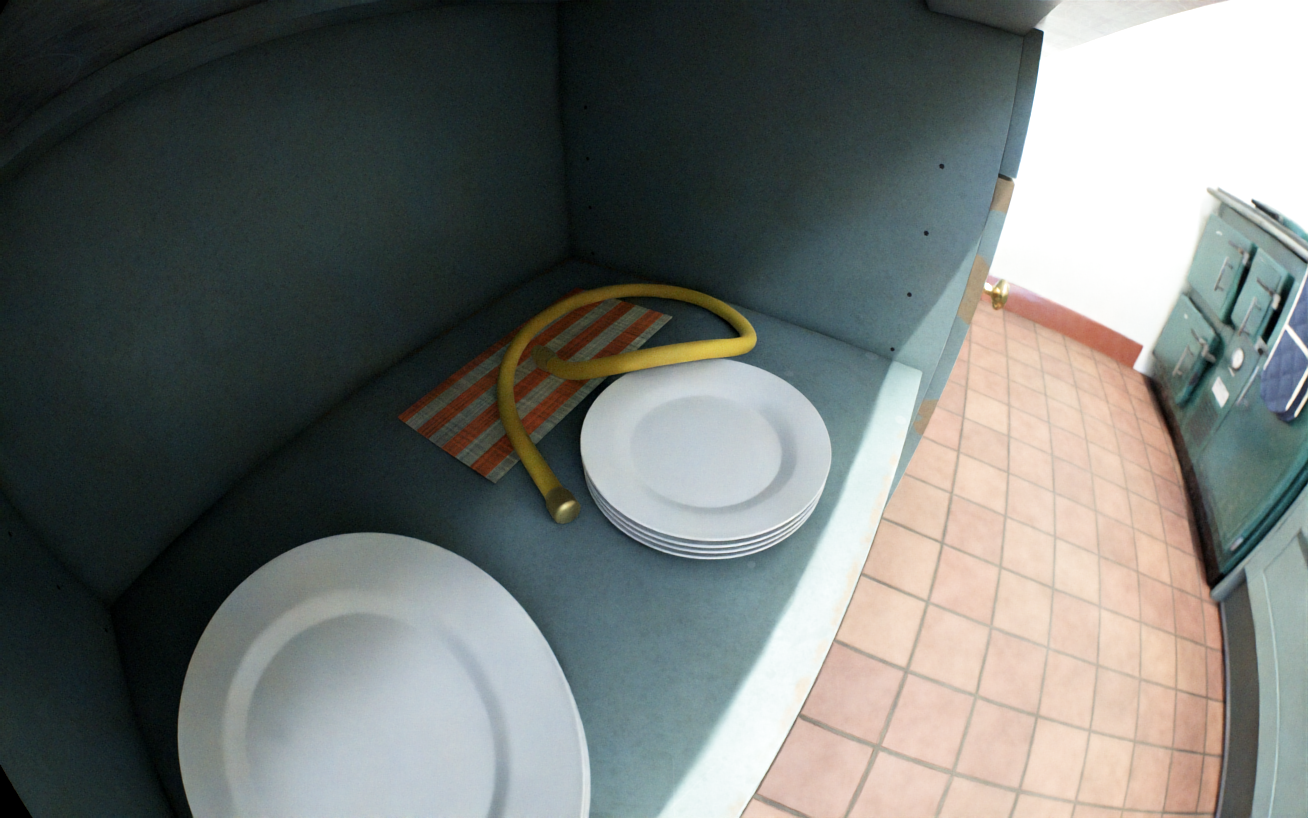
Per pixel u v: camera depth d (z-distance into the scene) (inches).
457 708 7.41
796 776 21.64
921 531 35.35
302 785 5.23
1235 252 27.87
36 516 4.23
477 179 17.81
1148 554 29.90
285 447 13.66
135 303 7.39
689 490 11.97
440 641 8.46
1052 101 44.78
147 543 8.72
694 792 7.19
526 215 21.09
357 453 13.75
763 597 10.73
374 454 13.77
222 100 7.65
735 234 19.22
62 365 5.23
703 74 15.79
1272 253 20.72
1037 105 46.60
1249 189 27.36
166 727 5.16
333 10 7.73
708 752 7.87
